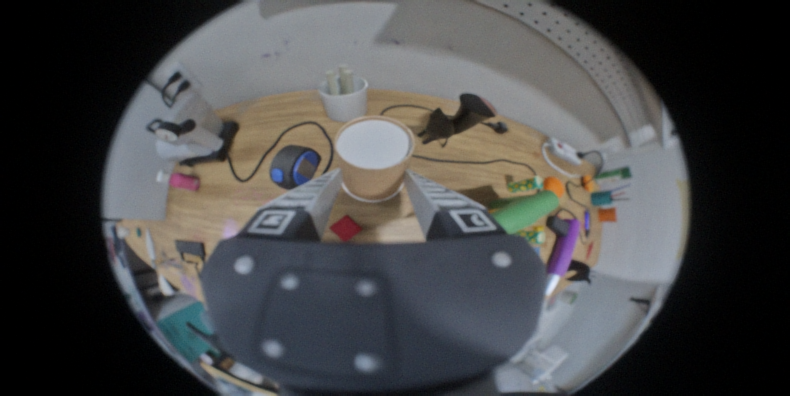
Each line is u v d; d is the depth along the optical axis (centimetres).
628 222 21.8
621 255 21.8
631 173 17.6
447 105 26.4
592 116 15.6
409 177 13.5
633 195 19.5
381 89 24.7
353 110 20.0
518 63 12.3
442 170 24.0
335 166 21.7
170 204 14.2
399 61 17.6
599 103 10.3
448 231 6.5
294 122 21.5
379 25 8.8
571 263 26.5
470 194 24.3
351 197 21.6
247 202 18.9
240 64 9.5
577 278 21.5
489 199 24.8
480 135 26.4
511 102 24.3
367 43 12.8
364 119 11.5
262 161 19.7
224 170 18.5
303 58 14.1
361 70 19.8
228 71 9.6
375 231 21.5
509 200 18.5
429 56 15.8
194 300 51.9
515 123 29.3
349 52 14.7
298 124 21.0
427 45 13.1
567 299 37.5
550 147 29.6
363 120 11.6
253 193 19.3
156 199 10.3
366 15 6.4
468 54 13.7
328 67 17.9
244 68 11.1
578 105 15.3
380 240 21.4
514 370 10.9
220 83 11.6
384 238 21.5
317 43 11.1
